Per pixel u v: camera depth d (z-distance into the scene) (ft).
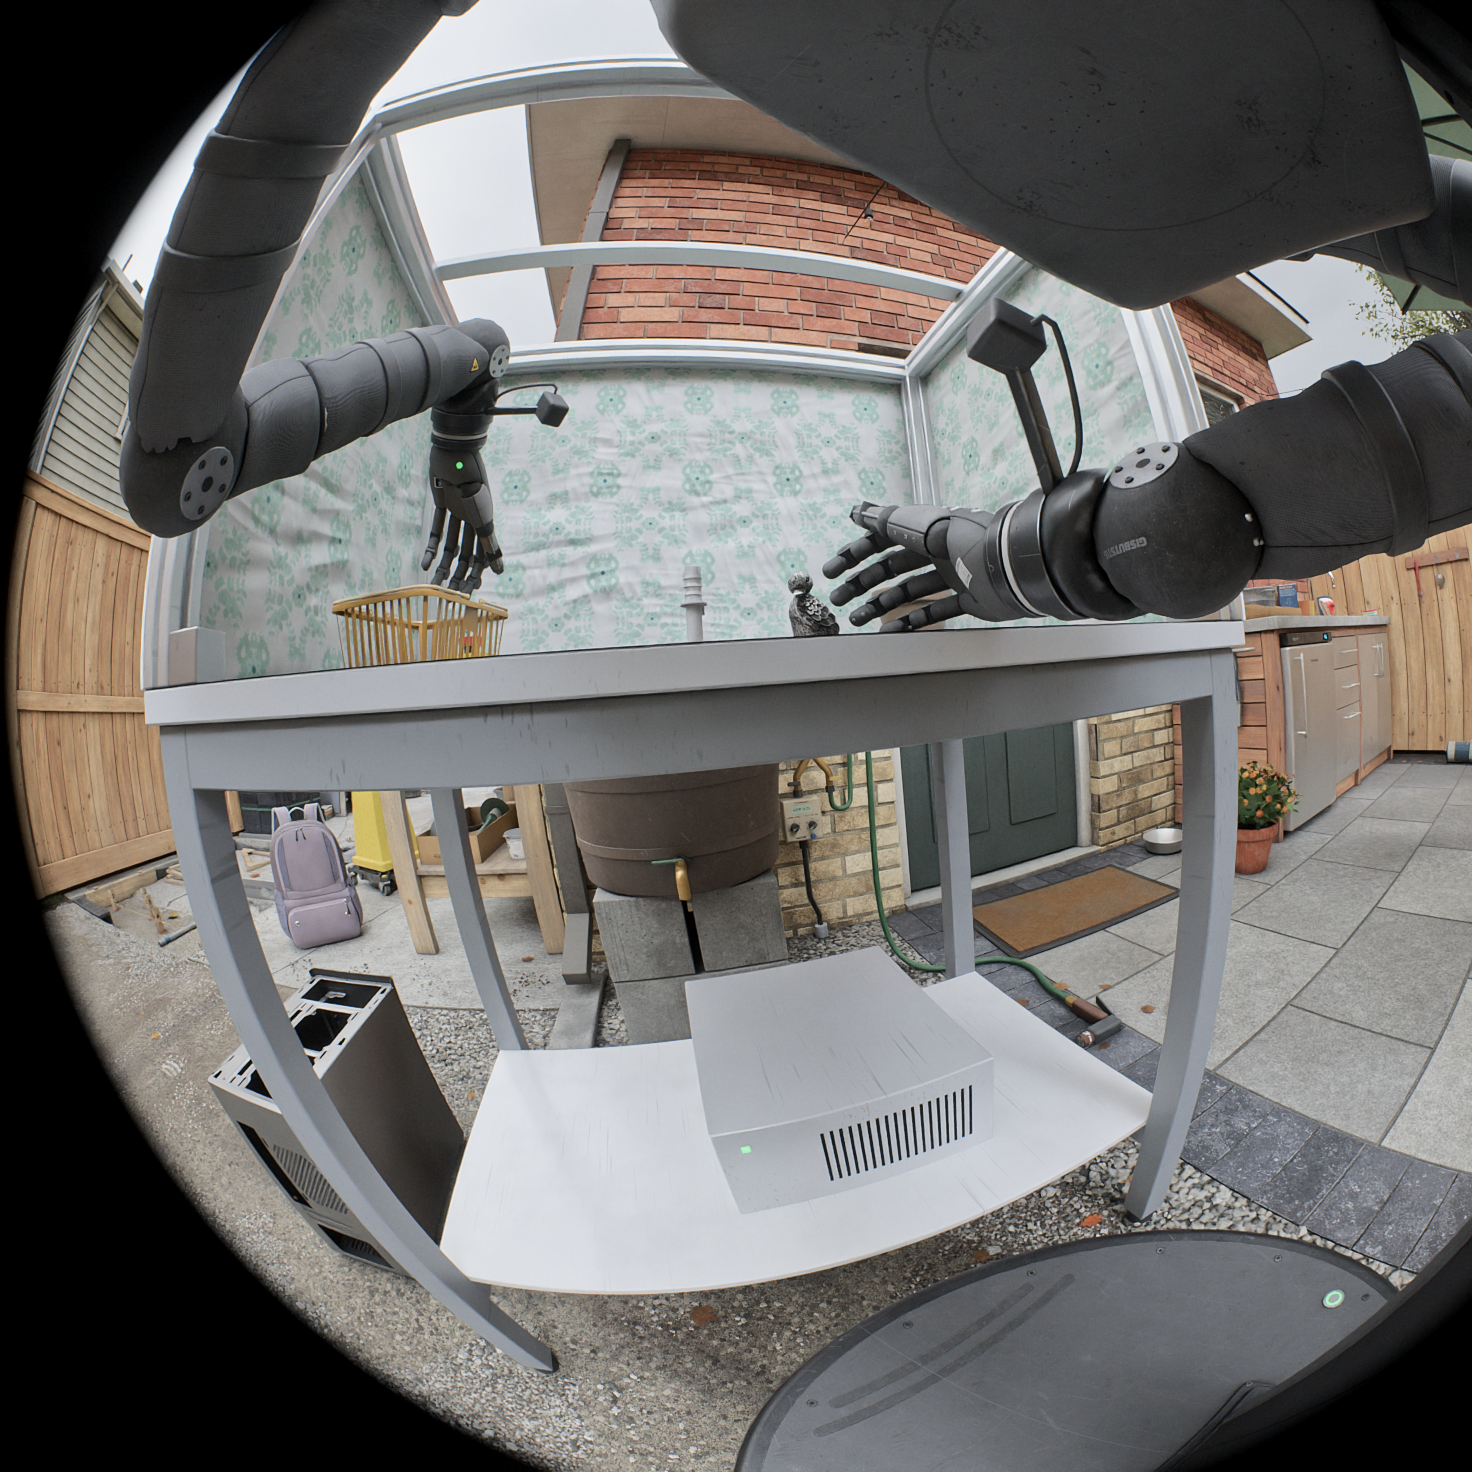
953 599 1.183
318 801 8.595
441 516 1.430
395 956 3.710
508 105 0.750
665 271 5.139
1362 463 0.389
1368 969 2.572
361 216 0.803
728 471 2.837
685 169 5.227
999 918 5.239
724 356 2.722
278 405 0.450
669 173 5.139
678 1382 0.528
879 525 1.054
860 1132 1.378
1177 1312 0.484
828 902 5.484
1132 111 0.278
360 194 0.722
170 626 0.398
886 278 2.332
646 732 0.851
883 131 0.336
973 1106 1.541
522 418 2.395
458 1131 1.658
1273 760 5.822
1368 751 7.151
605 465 2.580
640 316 5.031
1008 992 3.834
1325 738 6.086
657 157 5.061
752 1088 1.470
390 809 3.995
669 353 2.602
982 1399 0.344
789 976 2.318
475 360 1.030
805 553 2.977
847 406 3.127
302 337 0.783
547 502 2.454
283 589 0.965
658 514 2.683
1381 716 7.529
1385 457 0.366
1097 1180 1.722
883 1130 1.409
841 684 0.984
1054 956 4.310
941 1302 0.741
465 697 0.708
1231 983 3.170
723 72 0.243
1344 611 9.081
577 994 3.682
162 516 0.243
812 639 0.935
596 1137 1.487
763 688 0.931
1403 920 2.926
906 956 4.704
